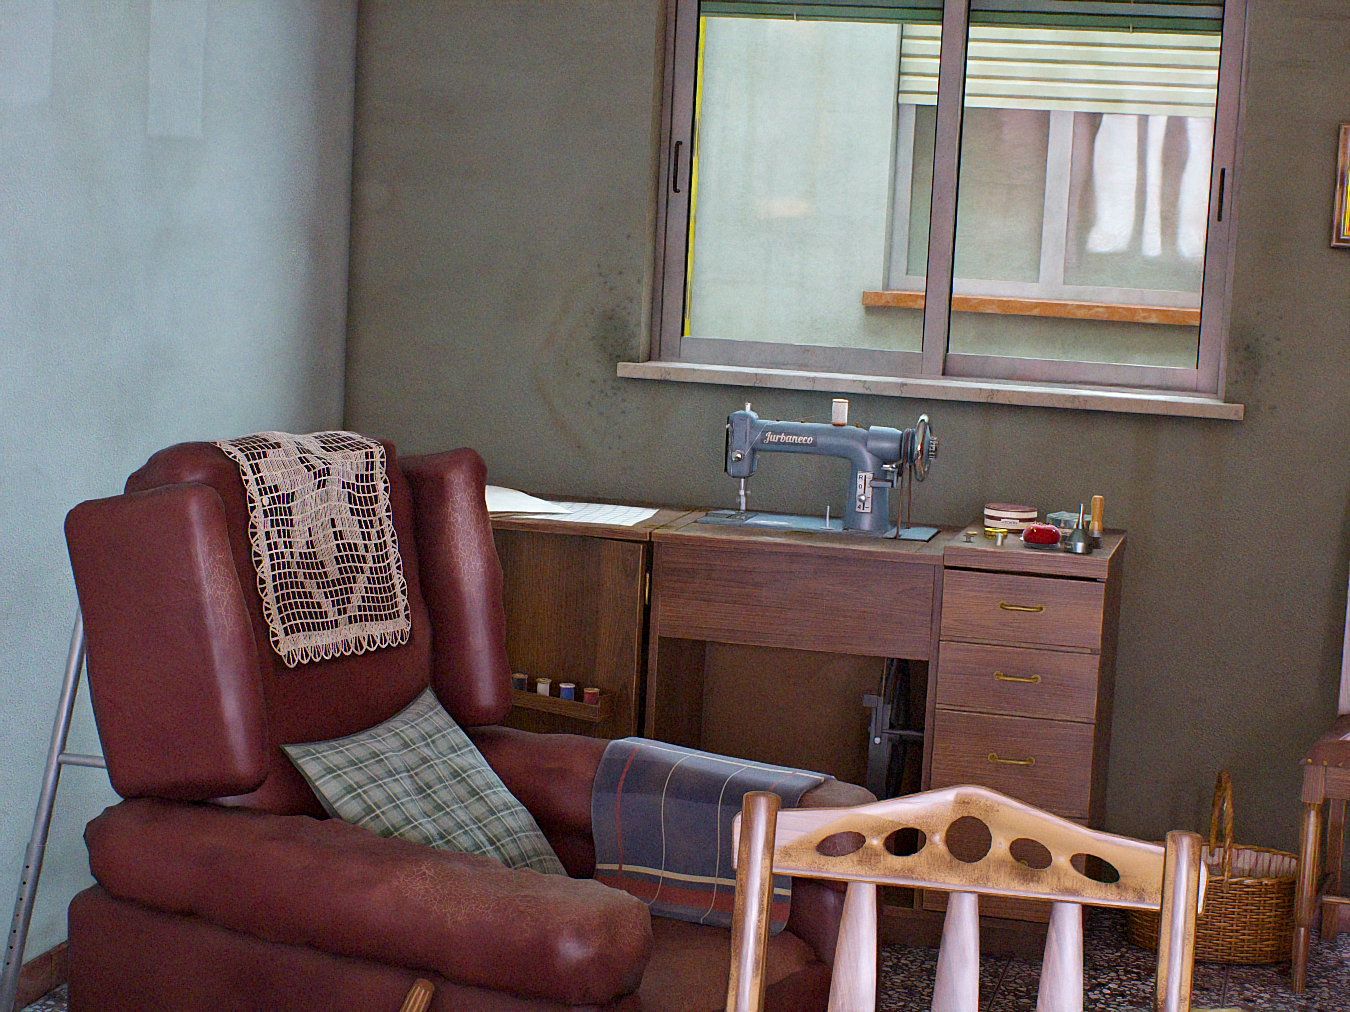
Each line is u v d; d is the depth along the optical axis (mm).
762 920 2249
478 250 5694
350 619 3719
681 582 5165
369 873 3219
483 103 5656
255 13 5173
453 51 5659
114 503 3453
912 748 5524
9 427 4336
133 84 4679
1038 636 4993
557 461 5704
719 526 5268
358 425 5801
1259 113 5285
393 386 5772
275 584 3587
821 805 3660
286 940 3282
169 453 3544
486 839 3641
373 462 3823
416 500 3936
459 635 3900
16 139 4283
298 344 5522
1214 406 5338
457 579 3900
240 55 5119
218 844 3321
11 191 4280
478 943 3120
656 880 3742
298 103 5420
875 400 5528
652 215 5648
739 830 2268
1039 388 5494
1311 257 5291
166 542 3401
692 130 5664
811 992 3548
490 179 5670
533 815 3870
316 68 5499
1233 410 5330
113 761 3466
